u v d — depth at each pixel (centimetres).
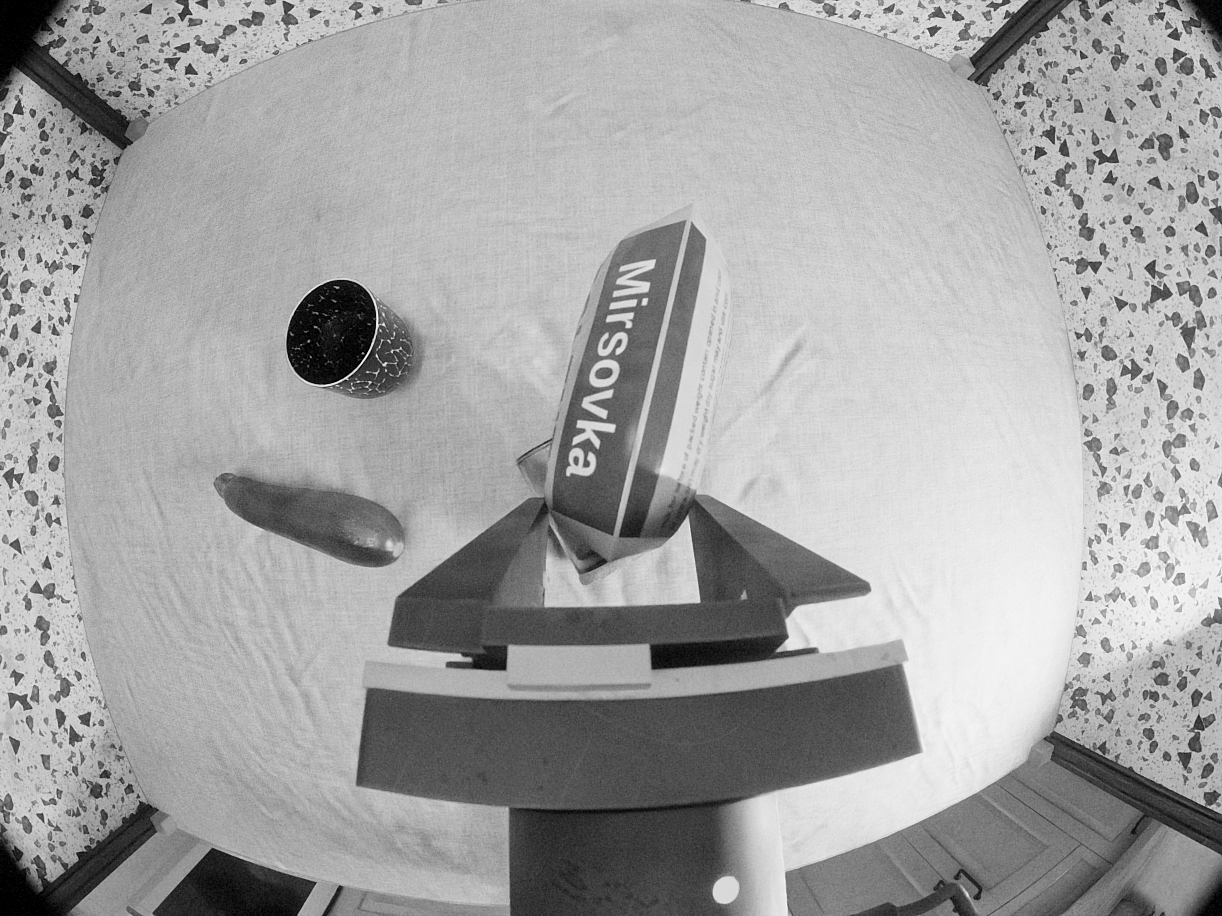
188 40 22.3
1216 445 20.5
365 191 34.6
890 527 38.4
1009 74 35.5
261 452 33.6
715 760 6.3
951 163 40.5
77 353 30.3
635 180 36.8
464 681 7.0
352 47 34.3
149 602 31.6
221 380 33.1
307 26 30.9
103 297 30.8
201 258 32.8
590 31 36.8
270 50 31.9
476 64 35.7
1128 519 34.0
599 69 36.8
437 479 35.1
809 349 37.9
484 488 35.4
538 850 6.1
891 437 38.5
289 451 33.9
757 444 37.3
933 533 38.9
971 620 39.4
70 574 29.2
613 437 13.4
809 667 7.3
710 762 6.3
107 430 31.1
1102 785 27.5
